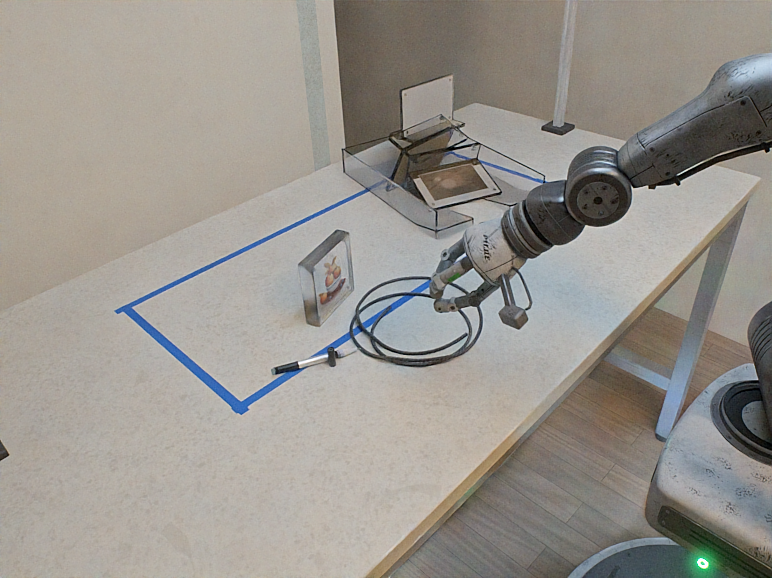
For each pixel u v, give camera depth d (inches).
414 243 43.30
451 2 88.59
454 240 43.42
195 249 43.82
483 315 36.35
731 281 77.02
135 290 39.89
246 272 41.11
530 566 55.98
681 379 61.74
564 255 41.31
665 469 26.51
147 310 38.04
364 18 102.05
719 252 53.24
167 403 31.39
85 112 41.32
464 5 87.27
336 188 50.90
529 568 55.83
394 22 97.86
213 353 34.48
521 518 60.17
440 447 28.43
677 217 44.95
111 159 43.90
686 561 45.67
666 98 72.94
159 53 43.42
